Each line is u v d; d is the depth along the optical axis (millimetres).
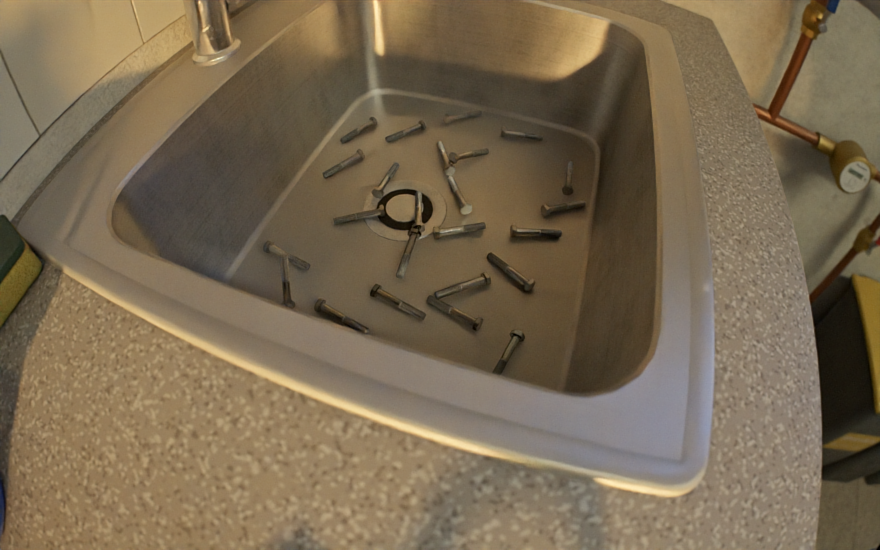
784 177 697
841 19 420
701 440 185
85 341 210
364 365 211
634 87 447
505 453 187
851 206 656
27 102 249
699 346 216
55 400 186
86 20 277
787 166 677
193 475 175
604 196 475
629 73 480
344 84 582
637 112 408
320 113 546
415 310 419
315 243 473
